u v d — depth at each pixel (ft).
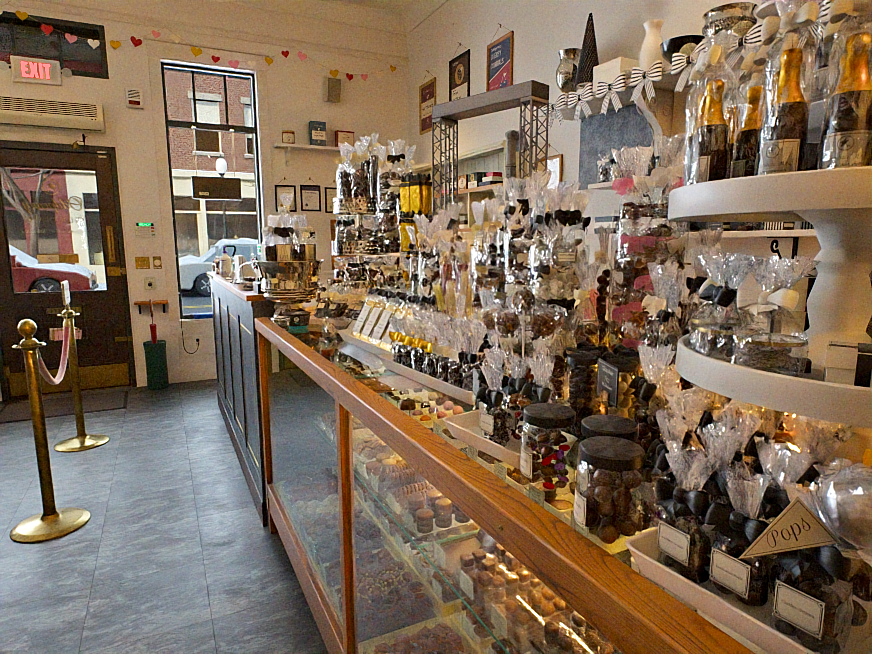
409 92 19.198
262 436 8.247
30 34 14.933
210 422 13.410
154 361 16.260
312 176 18.259
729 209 1.943
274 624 6.304
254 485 9.015
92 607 6.611
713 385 2.068
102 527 8.473
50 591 6.918
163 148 16.183
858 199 1.652
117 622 6.348
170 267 16.707
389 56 18.734
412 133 19.223
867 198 1.639
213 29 16.279
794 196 1.760
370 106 18.793
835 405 1.715
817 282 2.252
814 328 2.267
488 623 4.797
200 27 16.123
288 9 17.135
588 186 10.621
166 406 14.740
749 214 2.830
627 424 2.175
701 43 7.859
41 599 6.764
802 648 1.321
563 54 11.011
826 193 1.699
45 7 14.516
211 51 16.375
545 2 12.432
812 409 1.761
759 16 7.558
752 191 1.863
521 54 13.360
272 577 7.189
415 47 18.518
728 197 1.943
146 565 7.468
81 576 7.228
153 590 6.930
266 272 7.373
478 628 4.861
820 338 2.218
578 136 11.792
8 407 14.632
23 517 8.792
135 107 15.665
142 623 6.329
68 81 15.001
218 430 12.835
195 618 6.410
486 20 14.603
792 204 1.766
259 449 8.308
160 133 16.095
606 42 10.887
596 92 9.897
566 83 11.026
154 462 10.977
